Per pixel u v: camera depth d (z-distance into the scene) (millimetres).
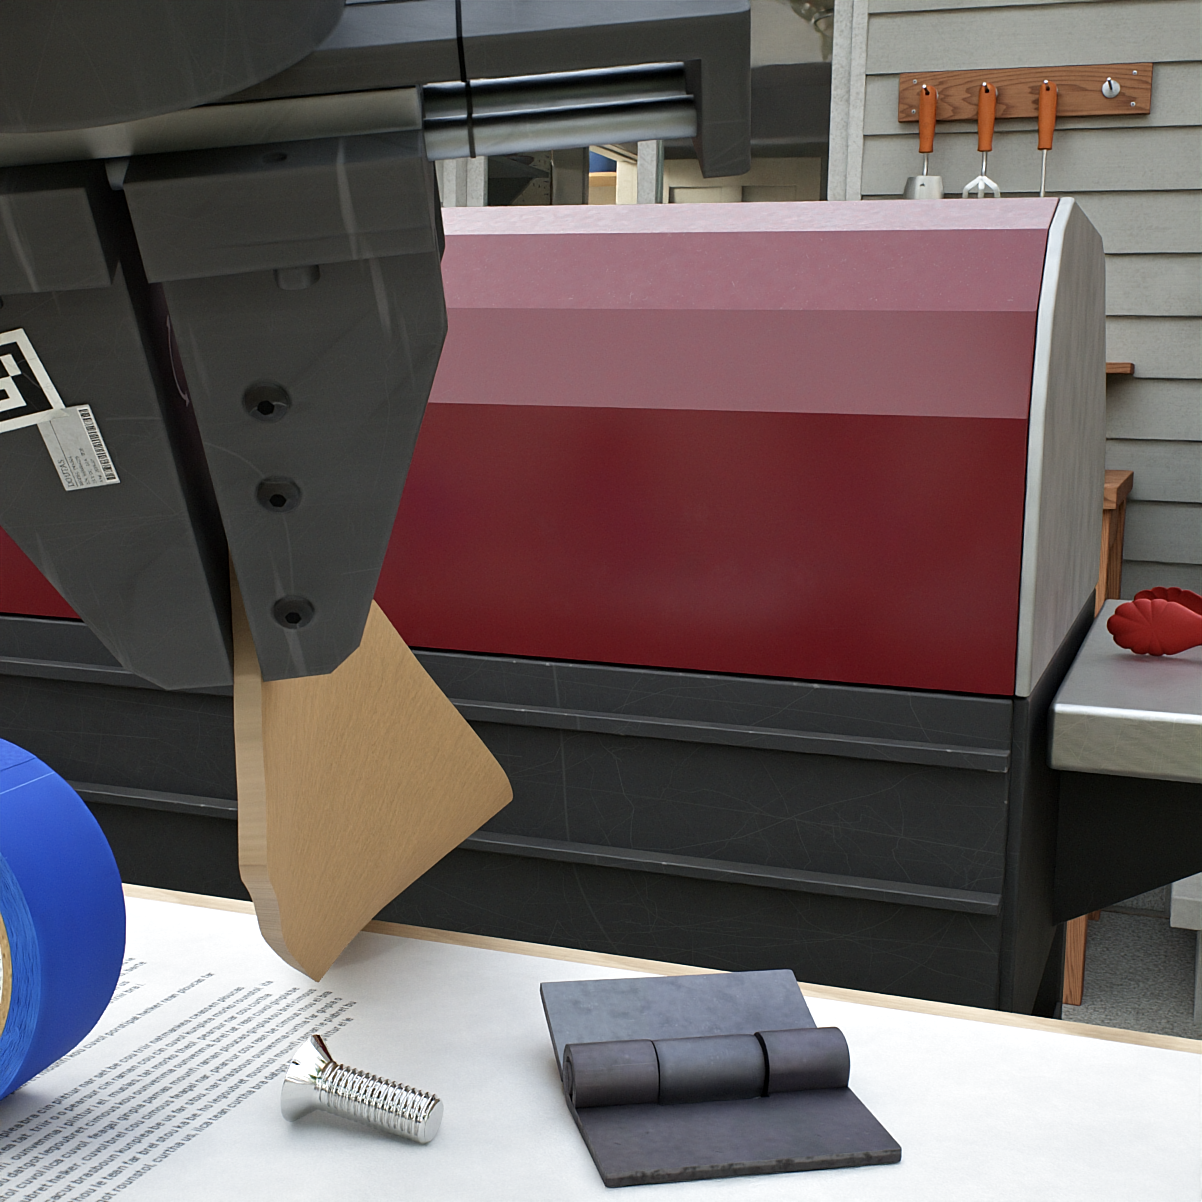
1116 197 3123
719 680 759
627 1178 318
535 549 783
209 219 193
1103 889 922
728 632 755
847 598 735
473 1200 312
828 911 753
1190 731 716
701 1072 349
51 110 174
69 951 325
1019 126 3160
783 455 737
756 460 742
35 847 324
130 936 453
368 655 327
